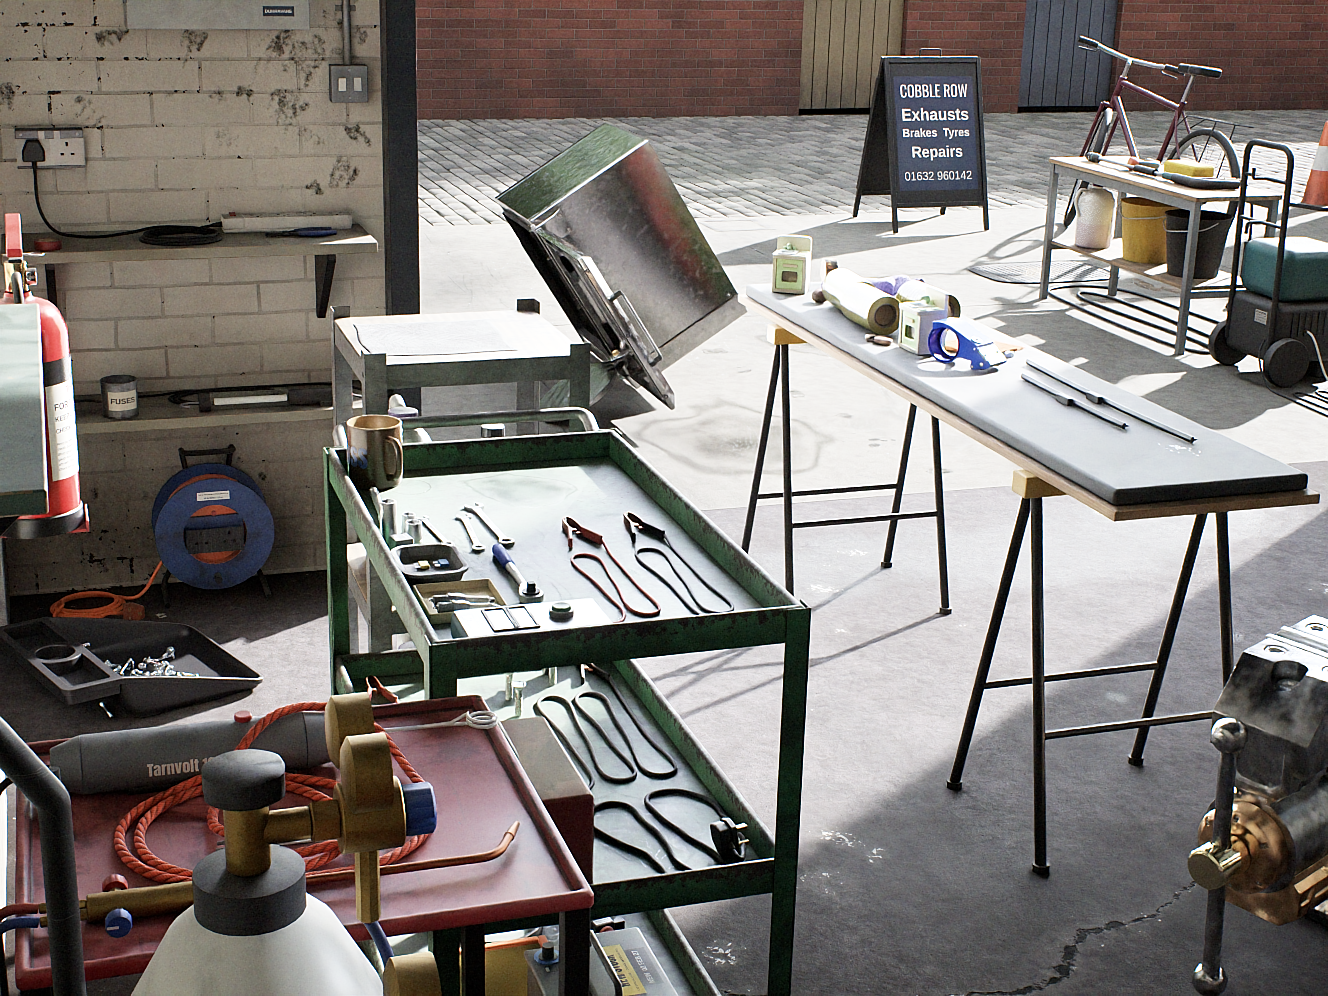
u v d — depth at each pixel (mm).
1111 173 7615
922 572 4811
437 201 10400
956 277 8642
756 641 2206
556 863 1751
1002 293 8311
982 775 3696
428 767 1937
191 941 1310
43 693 3958
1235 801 2922
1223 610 3410
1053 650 4327
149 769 1849
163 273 4372
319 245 4207
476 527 2586
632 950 2486
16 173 4204
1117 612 4572
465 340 3093
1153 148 13539
